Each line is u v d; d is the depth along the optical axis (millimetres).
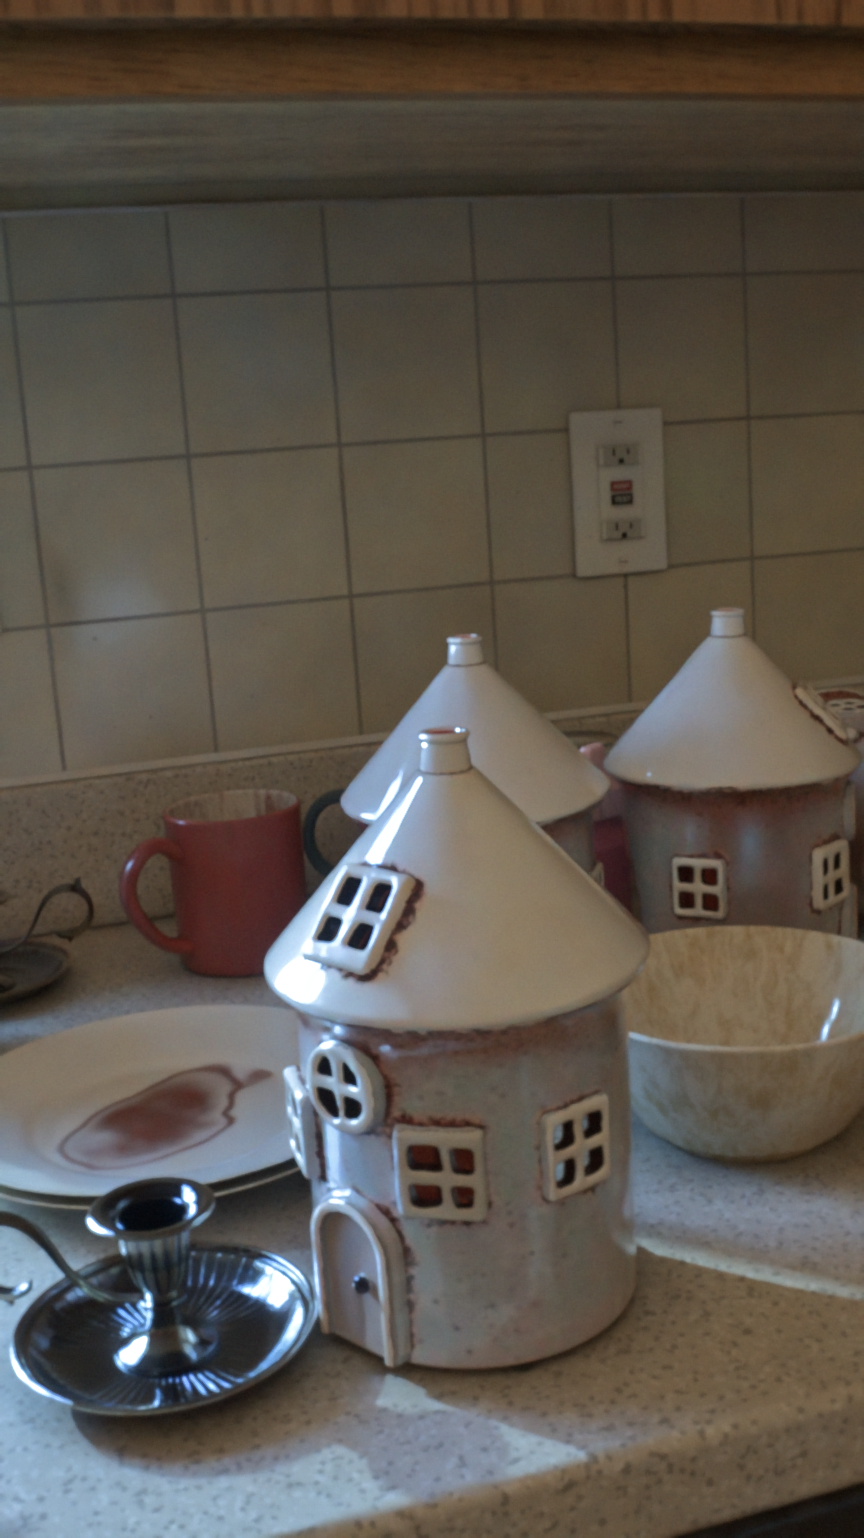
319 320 986
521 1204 486
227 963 893
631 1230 528
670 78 718
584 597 1075
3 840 980
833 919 771
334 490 1010
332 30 670
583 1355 509
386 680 1045
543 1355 500
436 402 1018
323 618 1024
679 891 758
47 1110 700
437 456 1026
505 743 712
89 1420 490
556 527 1059
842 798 768
